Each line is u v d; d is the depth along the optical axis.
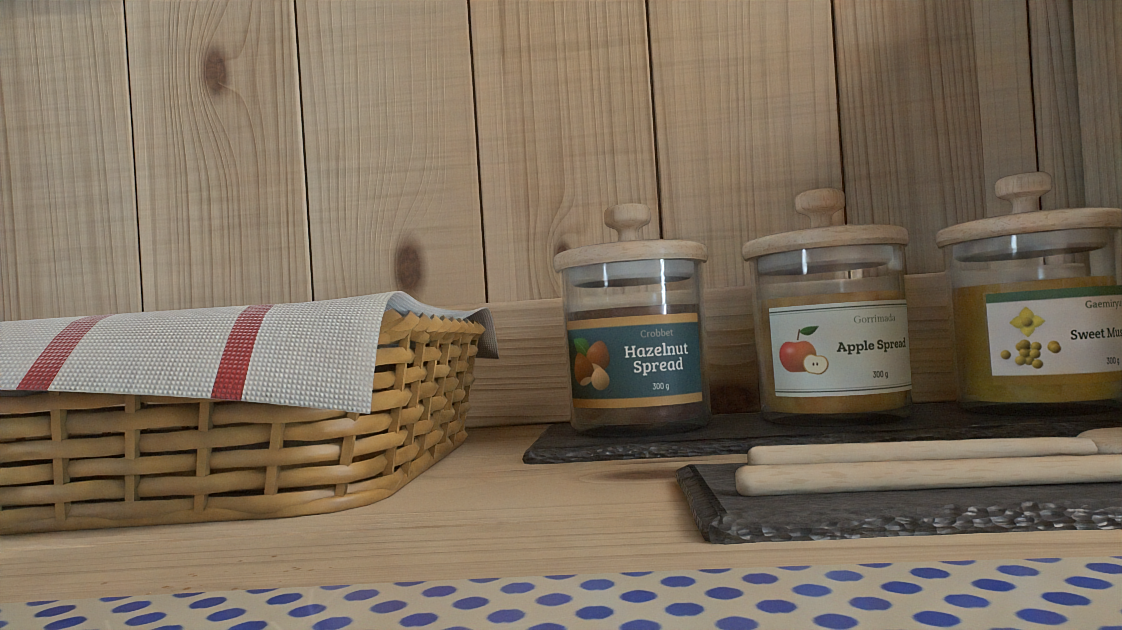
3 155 0.620
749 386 0.555
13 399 0.289
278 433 0.285
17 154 0.620
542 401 0.565
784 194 0.577
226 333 0.263
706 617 0.158
